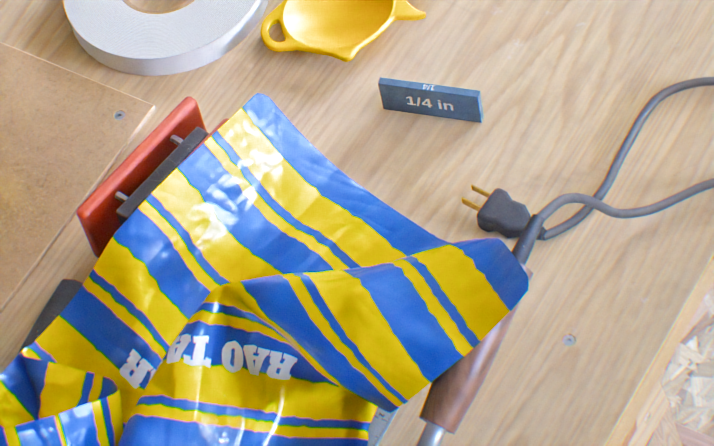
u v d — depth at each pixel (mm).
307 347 1344
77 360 1438
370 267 1363
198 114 1520
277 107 1512
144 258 1441
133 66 1605
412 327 1308
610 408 1372
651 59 1541
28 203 1547
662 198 1466
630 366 1389
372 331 1314
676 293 1417
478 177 1502
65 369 1421
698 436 1963
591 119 1517
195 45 1592
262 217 1490
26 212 1543
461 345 1293
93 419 1361
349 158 1531
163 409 1347
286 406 1401
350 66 1583
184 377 1352
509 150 1512
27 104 1606
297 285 1345
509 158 1508
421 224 1486
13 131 1592
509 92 1544
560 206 1349
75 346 1442
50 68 1624
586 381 1387
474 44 1577
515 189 1491
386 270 1340
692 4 1567
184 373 1353
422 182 1508
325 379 1407
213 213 1475
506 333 1420
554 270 1444
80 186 1549
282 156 1504
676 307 1410
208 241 1472
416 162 1519
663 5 1570
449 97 1516
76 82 1611
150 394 1354
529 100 1537
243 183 1488
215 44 1596
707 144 1487
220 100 1584
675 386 2335
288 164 1503
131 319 1428
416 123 1541
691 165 1478
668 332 1400
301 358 1398
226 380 1367
